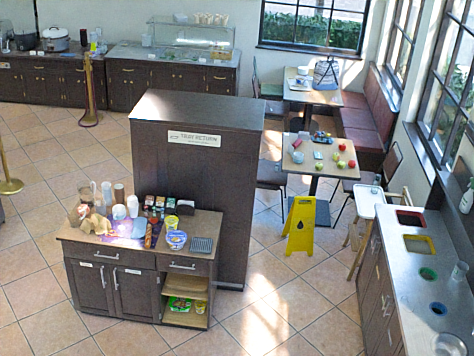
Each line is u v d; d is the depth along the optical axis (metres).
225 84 6.184
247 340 3.514
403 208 3.517
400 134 4.906
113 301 3.397
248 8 6.245
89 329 3.483
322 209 4.950
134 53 6.242
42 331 3.419
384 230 3.278
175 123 3.110
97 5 6.414
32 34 6.307
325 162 4.407
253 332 3.583
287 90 5.818
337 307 3.846
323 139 4.780
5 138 5.831
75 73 6.330
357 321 3.723
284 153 4.497
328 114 6.954
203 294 3.362
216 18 6.092
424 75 4.470
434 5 4.089
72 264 3.241
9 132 5.970
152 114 3.170
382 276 3.194
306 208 4.182
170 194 3.433
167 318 3.507
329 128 6.619
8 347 3.257
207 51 6.464
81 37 6.462
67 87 6.463
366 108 6.238
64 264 3.237
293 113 6.948
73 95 6.521
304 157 4.459
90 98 6.253
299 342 3.523
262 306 3.814
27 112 6.484
